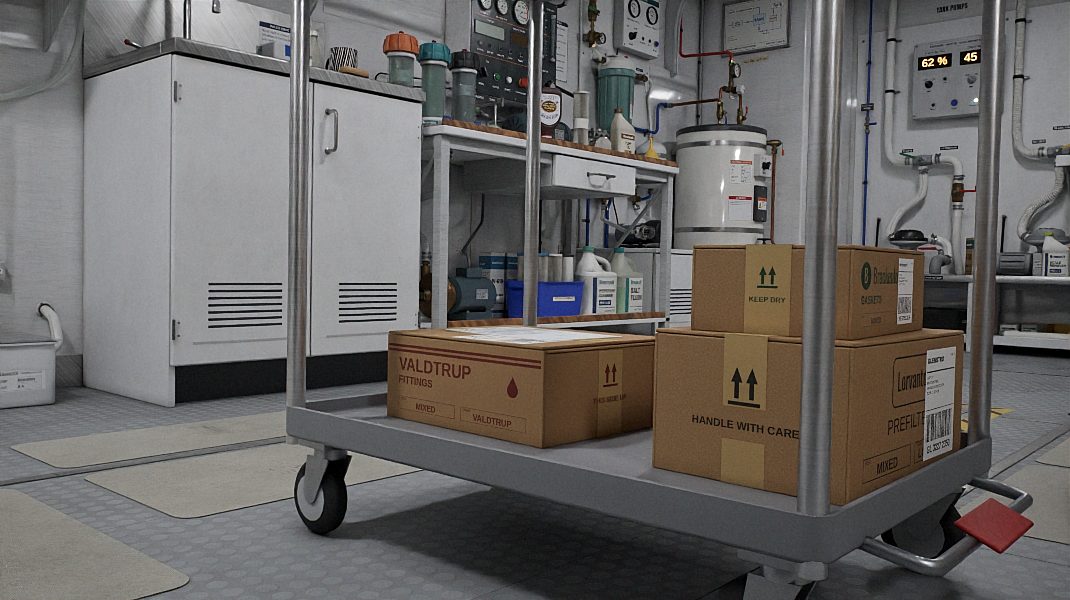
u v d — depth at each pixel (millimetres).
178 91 2139
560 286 3306
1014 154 4467
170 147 2149
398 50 2975
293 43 1155
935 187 4720
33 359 2139
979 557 1137
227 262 2251
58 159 2440
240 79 2261
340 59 2609
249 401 2287
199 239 2192
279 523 1223
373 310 2609
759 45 4728
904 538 1074
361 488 1423
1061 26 4324
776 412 845
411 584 1000
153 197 2207
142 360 2257
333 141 2482
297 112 1156
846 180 5021
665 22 4671
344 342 2534
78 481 1431
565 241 4115
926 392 927
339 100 2492
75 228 2480
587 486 836
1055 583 1046
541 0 1501
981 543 792
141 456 1614
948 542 1043
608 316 3425
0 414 2026
